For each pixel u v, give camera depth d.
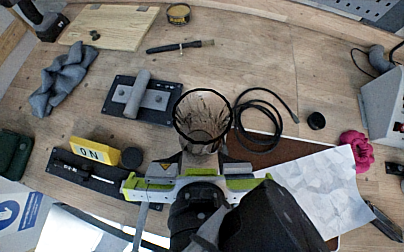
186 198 0.133
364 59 0.466
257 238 0.063
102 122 0.389
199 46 0.450
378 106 0.353
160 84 0.410
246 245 0.065
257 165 0.352
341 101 0.408
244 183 0.185
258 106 0.394
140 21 0.486
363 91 0.409
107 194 0.322
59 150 0.352
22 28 0.437
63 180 0.340
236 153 0.361
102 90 0.419
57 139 0.374
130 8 0.513
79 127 0.384
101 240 0.367
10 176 0.326
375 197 0.319
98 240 0.367
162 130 0.382
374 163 0.348
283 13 0.479
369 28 0.419
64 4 0.599
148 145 0.371
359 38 0.465
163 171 0.193
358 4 0.370
